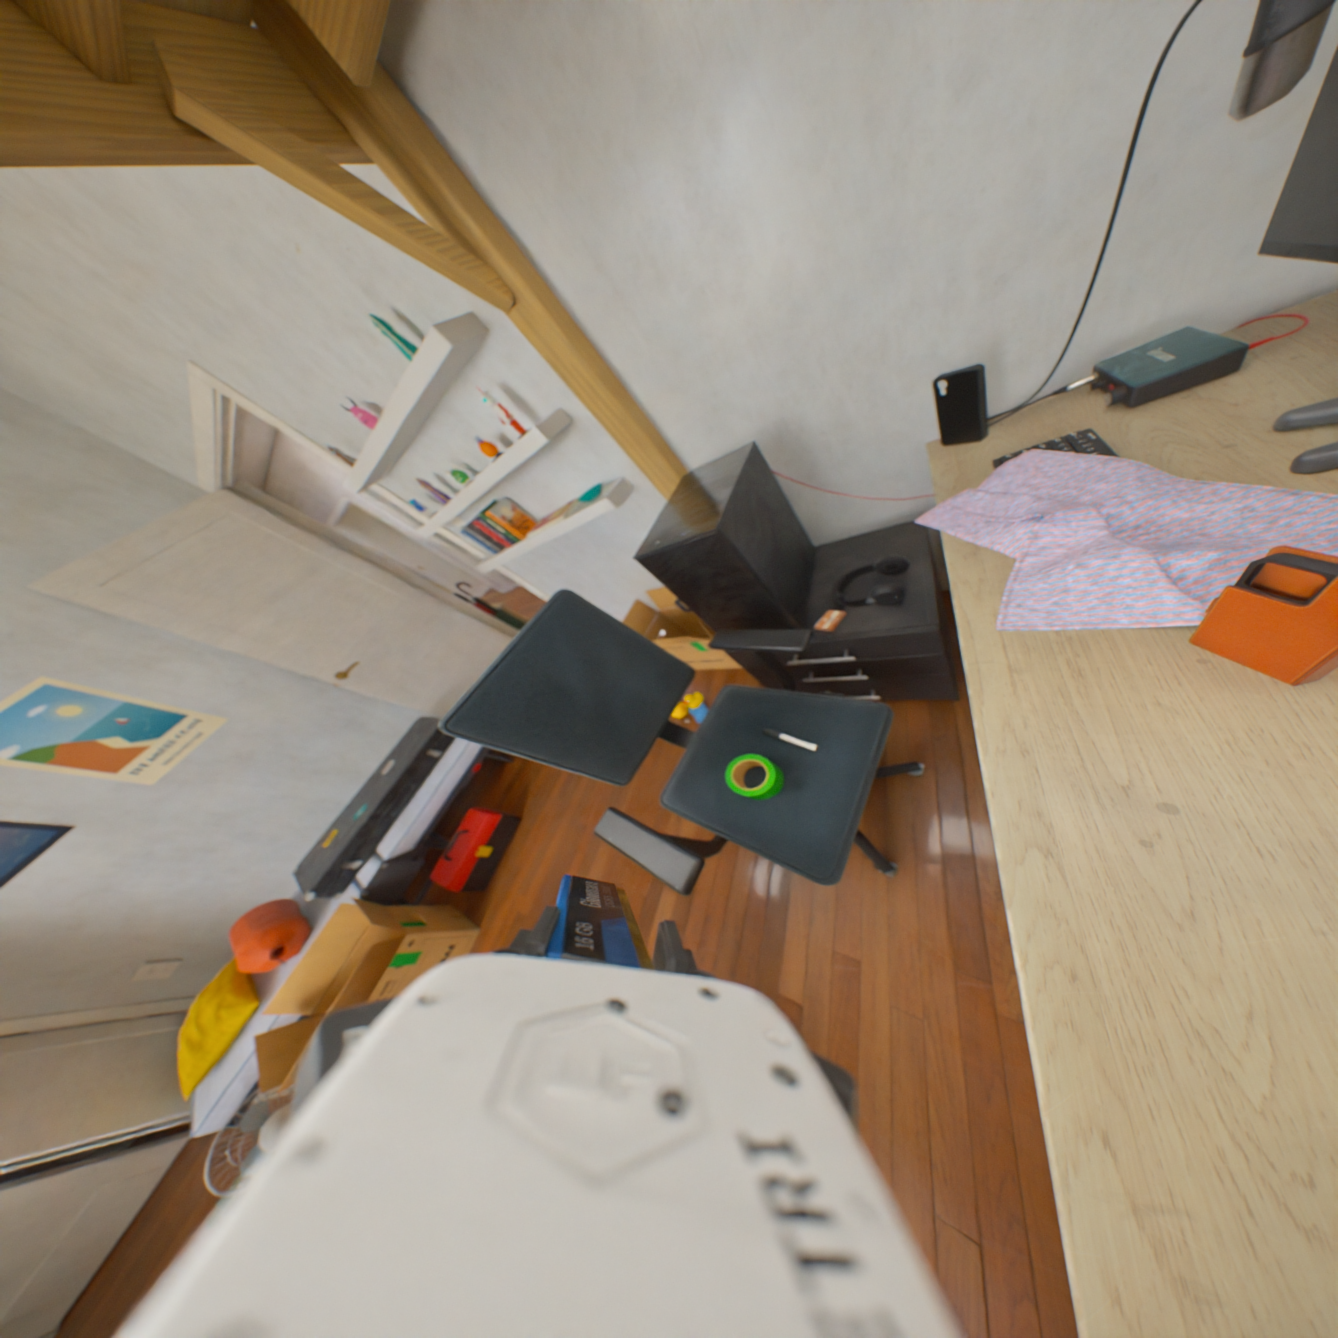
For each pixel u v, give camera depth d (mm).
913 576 895
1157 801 314
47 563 1532
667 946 145
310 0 492
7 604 1455
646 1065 73
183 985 1641
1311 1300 183
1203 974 253
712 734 949
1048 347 717
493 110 606
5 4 382
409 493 1553
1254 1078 223
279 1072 1085
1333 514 372
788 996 866
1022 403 734
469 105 607
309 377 1146
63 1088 1253
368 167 698
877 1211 55
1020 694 420
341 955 1397
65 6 381
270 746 1941
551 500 1404
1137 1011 257
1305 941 242
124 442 1671
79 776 1521
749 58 517
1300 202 401
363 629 2197
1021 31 461
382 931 1488
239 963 1380
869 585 954
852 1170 60
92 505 1632
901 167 570
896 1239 52
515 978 95
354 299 913
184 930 1662
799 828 692
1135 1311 201
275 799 1928
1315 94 457
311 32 532
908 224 618
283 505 2027
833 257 671
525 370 979
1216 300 619
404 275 844
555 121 602
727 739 918
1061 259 616
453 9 532
